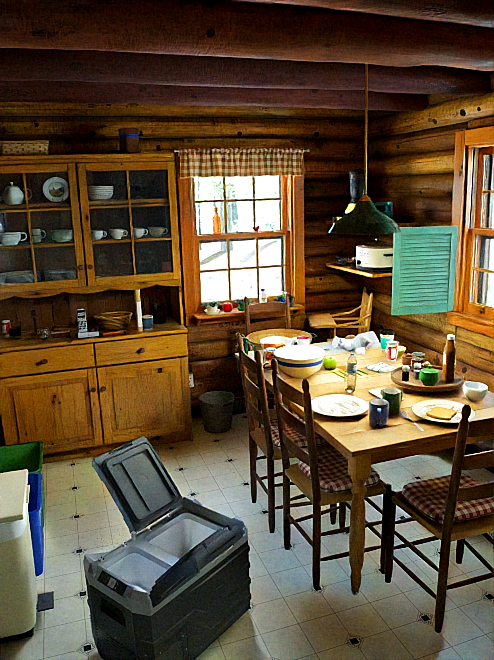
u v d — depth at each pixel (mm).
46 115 3631
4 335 3656
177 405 3874
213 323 4320
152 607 1837
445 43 2271
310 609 2324
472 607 2294
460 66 2425
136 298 3675
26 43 1835
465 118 3330
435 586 2432
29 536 2320
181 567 1685
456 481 1971
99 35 1882
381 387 2798
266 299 4340
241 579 2241
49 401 3578
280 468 3558
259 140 4113
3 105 3506
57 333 3593
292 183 4260
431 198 3725
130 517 2226
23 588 2132
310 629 2214
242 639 2173
